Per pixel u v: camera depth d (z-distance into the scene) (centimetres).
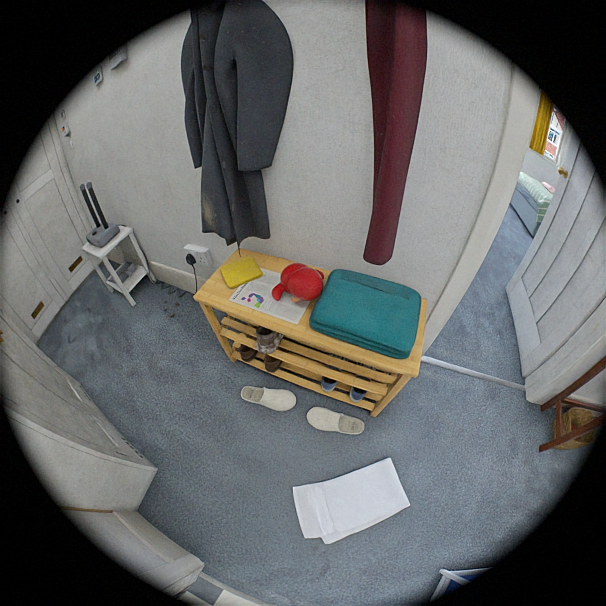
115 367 103.8
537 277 97.6
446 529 54.4
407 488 70.7
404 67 25.4
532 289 102.2
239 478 75.6
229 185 57.6
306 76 38.9
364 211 62.9
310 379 104.2
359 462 80.0
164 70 40.6
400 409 93.5
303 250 82.7
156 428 85.7
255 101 42.0
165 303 133.9
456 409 90.5
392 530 59.2
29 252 87.0
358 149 50.3
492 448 74.7
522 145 28.5
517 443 72.5
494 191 40.4
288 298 73.3
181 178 77.0
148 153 71.4
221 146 49.8
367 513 64.2
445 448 79.6
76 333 117.0
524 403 85.3
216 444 84.2
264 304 71.8
